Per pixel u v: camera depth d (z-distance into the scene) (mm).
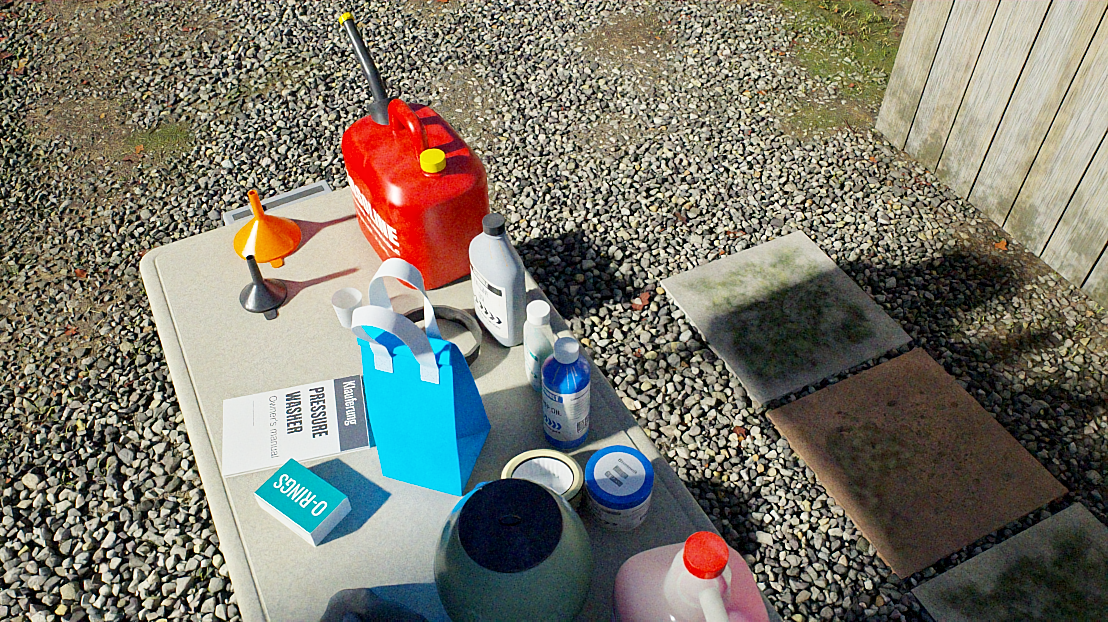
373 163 1427
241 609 1139
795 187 2876
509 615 970
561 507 1014
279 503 1199
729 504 2082
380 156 1436
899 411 2244
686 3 3720
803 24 3585
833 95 3228
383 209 1418
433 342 1057
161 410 2289
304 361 1419
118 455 2193
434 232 1434
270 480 1225
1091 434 2197
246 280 1548
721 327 2450
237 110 3217
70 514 2084
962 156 2674
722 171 2943
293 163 2999
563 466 1228
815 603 1914
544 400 1238
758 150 3010
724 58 3424
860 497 2075
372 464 1282
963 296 2523
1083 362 2356
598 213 2822
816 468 2132
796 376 2327
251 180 2945
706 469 2142
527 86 3303
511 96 3256
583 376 1194
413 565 1173
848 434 2198
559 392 1197
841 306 2498
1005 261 2624
